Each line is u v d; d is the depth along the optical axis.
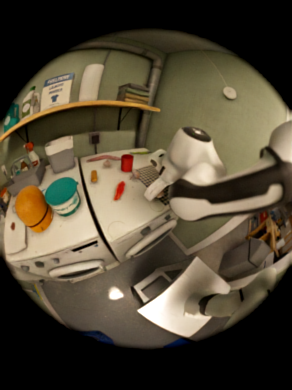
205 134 0.172
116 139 0.958
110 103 0.419
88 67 0.170
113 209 0.424
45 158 0.555
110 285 0.714
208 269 0.359
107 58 0.232
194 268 0.369
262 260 0.393
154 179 0.640
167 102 0.744
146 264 1.014
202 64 0.253
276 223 0.662
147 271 0.945
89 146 0.820
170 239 1.335
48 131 0.443
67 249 0.250
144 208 0.464
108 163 0.629
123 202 0.465
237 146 0.456
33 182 0.329
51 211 0.293
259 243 0.531
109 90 0.542
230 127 0.442
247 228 1.659
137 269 0.946
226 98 0.345
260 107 0.167
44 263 0.185
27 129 0.253
